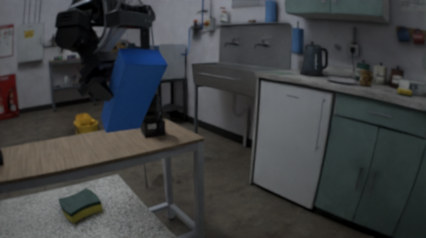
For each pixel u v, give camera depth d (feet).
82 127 8.059
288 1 5.806
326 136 4.642
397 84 4.345
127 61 1.292
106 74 1.481
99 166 2.718
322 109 4.624
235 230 4.687
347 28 5.633
